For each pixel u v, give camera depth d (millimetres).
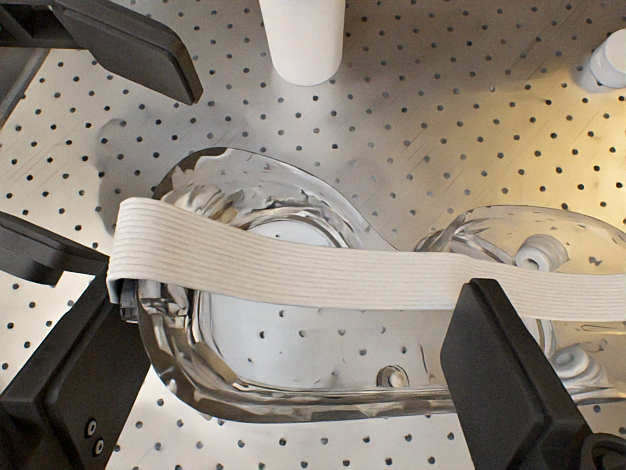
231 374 103
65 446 71
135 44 119
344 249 105
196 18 421
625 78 376
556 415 65
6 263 112
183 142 393
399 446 331
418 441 332
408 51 406
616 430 330
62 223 379
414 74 401
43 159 393
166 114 399
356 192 377
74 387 69
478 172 378
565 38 404
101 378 79
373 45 409
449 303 106
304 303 94
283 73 391
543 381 71
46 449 66
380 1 420
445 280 109
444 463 328
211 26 418
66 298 364
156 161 389
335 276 101
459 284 109
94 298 82
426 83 399
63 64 419
